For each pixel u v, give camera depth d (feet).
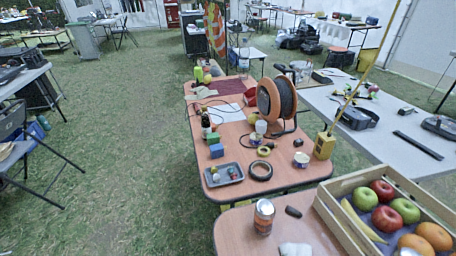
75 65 15.071
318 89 5.115
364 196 2.301
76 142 7.491
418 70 10.730
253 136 3.465
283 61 14.264
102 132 7.957
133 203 5.312
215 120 4.095
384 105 4.388
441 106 8.795
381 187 2.438
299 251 1.959
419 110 4.186
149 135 7.705
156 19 25.226
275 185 2.757
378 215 2.150
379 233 2.169
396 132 3.535
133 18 24.575
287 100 3.384
